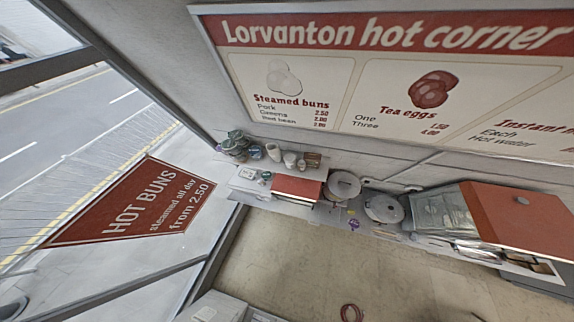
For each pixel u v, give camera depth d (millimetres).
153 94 710
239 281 1634
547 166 579
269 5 308
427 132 545
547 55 286
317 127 677
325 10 294
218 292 1509
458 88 380
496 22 263
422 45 317
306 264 1704
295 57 405
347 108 530
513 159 554
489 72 333
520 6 235
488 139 508
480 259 1035
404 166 838
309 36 351
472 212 705
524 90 349
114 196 679
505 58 305
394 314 1429
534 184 702
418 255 1712
